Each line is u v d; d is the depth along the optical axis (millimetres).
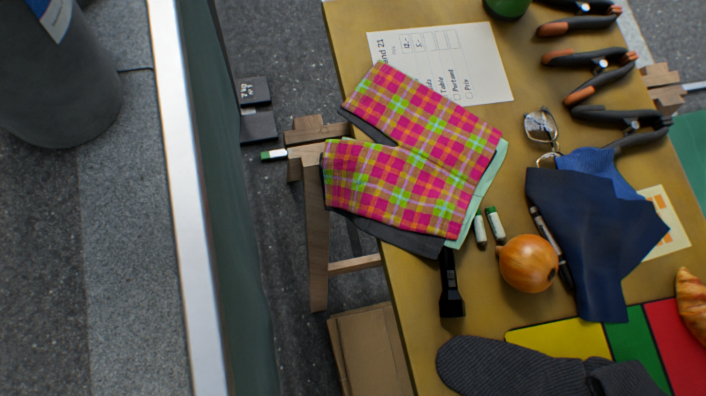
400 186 673
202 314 294
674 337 658
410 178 678
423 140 694
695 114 1664
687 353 653
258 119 1467
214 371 285
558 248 664
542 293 658
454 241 636
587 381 603
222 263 387
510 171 710
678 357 650
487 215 676
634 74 791
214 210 441
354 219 689
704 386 642
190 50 461
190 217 311
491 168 702
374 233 656
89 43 1097
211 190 461
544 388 606
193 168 321
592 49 797
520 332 635
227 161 690
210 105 596
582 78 777
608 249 679
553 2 808
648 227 705
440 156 688
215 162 534
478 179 690
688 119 1652
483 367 614
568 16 813
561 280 667
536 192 679
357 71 732
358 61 738
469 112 726
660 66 834
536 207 680
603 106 737
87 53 1090
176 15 357
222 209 525
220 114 737
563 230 653
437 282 646
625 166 735
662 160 746
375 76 723
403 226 654
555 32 781
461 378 606
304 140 721
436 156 687
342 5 766
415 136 697
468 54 764
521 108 746
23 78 963
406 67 744
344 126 733
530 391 592
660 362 645
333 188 713
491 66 763
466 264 658
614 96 773
